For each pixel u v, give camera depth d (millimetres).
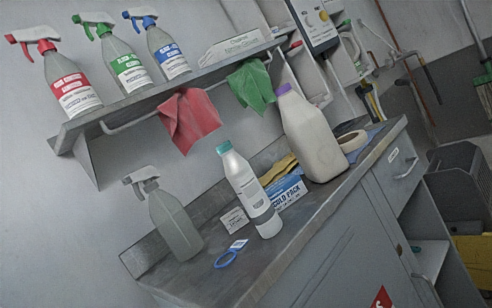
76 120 608
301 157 750
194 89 809
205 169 1025
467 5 1722
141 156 909
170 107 750
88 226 792
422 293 794
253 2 1118
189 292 582
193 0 1146
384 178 800
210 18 1176
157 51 861
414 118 2004
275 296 524
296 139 716
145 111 861
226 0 1195
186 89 802
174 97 768
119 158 872
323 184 729
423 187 964
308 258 587
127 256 815
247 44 996
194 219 946
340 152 728
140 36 989
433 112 2094
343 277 632
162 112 738
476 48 1777
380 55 1923
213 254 691
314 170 729
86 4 907
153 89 718
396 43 2013
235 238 708
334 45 1433
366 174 757
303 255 581
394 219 788
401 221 1080
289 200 717
